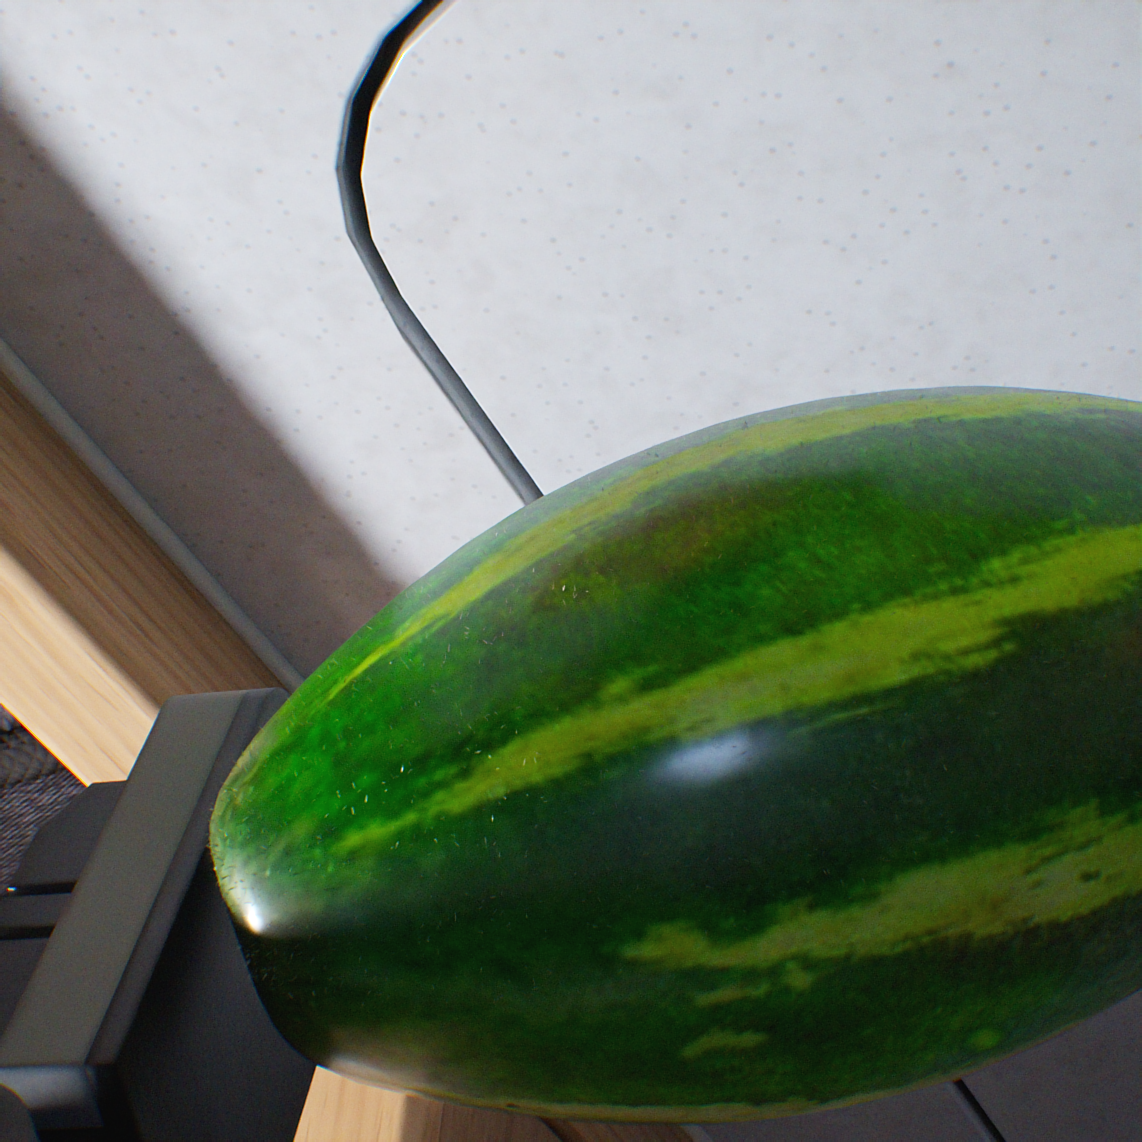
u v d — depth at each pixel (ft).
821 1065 0.402
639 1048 0.390
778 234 0.803
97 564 0.904
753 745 0.381
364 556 0.948
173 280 0.844
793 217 0.797
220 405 0.890
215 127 0.790
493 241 0.817
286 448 0.905
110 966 0.397
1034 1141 1.256
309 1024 0.393
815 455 0.415
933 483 0.411
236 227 0.823
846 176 0.782
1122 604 0.407
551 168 0.791
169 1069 0.398
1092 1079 1.203
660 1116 0.412
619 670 0.385
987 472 0.416
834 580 0.394
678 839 0.379
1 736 1.199
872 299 0.821
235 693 0.472
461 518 0.926
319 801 0.389
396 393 0.877
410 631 0.404
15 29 0.767
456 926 0.381
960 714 0.389
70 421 0.900
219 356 0.871
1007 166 0.773
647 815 0.379
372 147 0.791
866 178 0.782
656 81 0.760
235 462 0.913
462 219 0.811
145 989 0.390
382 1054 0.394
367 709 0.395
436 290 0.836
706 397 0.864
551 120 0.775
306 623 0.983
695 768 0.380
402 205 0.808
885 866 0.385
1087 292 0.810
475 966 0.382
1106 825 0.401
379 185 0.803
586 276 0.825
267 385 0.880
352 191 0.820
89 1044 0.380
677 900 0.380
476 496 0.915
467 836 0.380
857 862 0.384
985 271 0.807
